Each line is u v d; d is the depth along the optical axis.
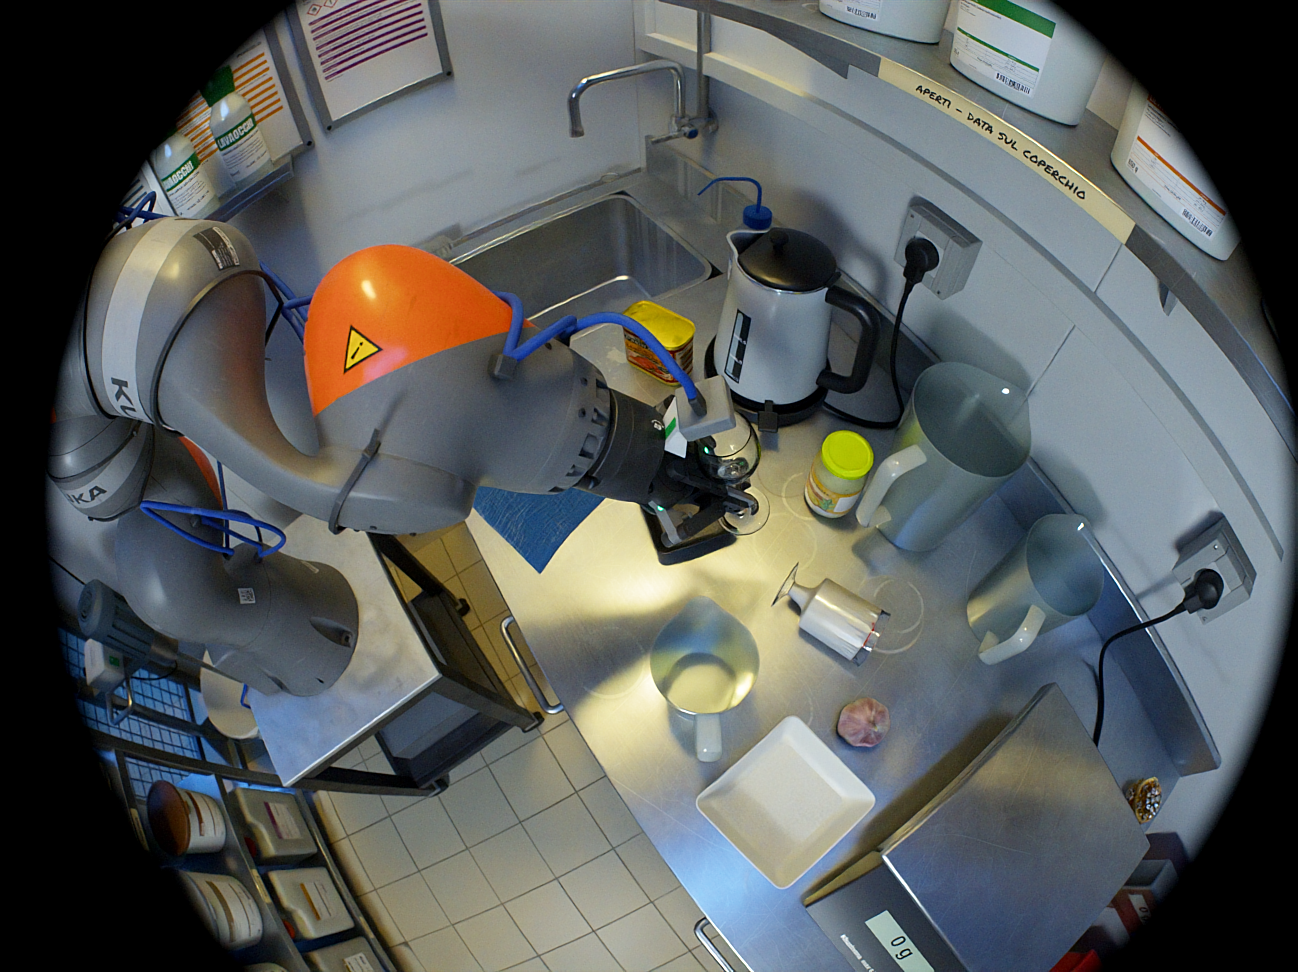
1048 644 0.608
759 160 0.789
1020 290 0.522
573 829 1.299
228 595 0.541
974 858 0.426
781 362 0.672
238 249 0.232
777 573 0.665
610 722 0.590
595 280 1.187
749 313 0.632
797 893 0.496
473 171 0.901
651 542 0.685
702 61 0.700
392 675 0.785
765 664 0.617
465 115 0.790
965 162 0.482
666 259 1.023
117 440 0.306
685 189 0.992
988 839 0.434
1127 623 0.549
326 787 0.800
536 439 0.327
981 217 0.493
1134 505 0.499
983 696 0.585
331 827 1.251
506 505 0.709
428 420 0.269
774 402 0.732
